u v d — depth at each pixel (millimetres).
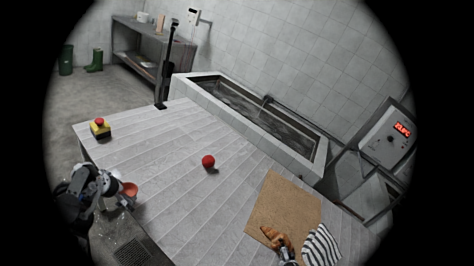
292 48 1741
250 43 1975
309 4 1498
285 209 735
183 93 1683
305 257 557
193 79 1866
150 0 2620
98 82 2327
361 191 1680
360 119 1594
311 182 1234
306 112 1885
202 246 504
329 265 566
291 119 1907
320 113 1803
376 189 1443
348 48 1454
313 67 1692
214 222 582
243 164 880
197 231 536
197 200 627
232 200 683
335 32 1468
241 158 912
